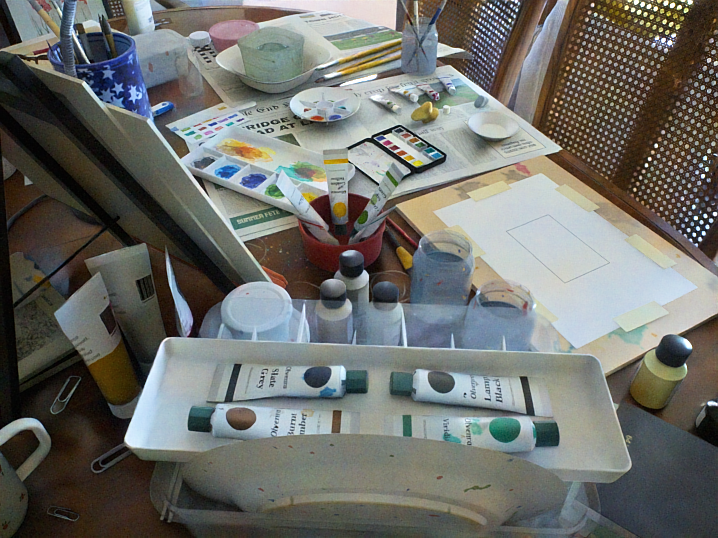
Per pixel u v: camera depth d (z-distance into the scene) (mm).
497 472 349
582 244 825
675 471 547
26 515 555
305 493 361
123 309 601
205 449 413
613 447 407
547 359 453
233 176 934
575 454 411
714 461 555
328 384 431
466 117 1100
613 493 532
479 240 831
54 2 796
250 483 375
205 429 409
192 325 598
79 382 665
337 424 424
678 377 605
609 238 834
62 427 623
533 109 2439
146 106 977
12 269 716
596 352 686
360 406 439
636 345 694
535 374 459
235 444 344
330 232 825
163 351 458
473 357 456
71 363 681
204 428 409
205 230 587
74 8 725
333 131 1062
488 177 945
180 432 423
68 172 654
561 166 985
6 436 521
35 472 586
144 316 616
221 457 361
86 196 692
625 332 708
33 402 645
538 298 748
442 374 437
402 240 845
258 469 361
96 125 474
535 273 782
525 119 2453
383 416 433
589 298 749
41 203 908
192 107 1130
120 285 585
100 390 657
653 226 870
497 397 433
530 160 981
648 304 739
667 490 534
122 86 916
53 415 634
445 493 352
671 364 598
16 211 893
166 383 453
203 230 584
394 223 864
